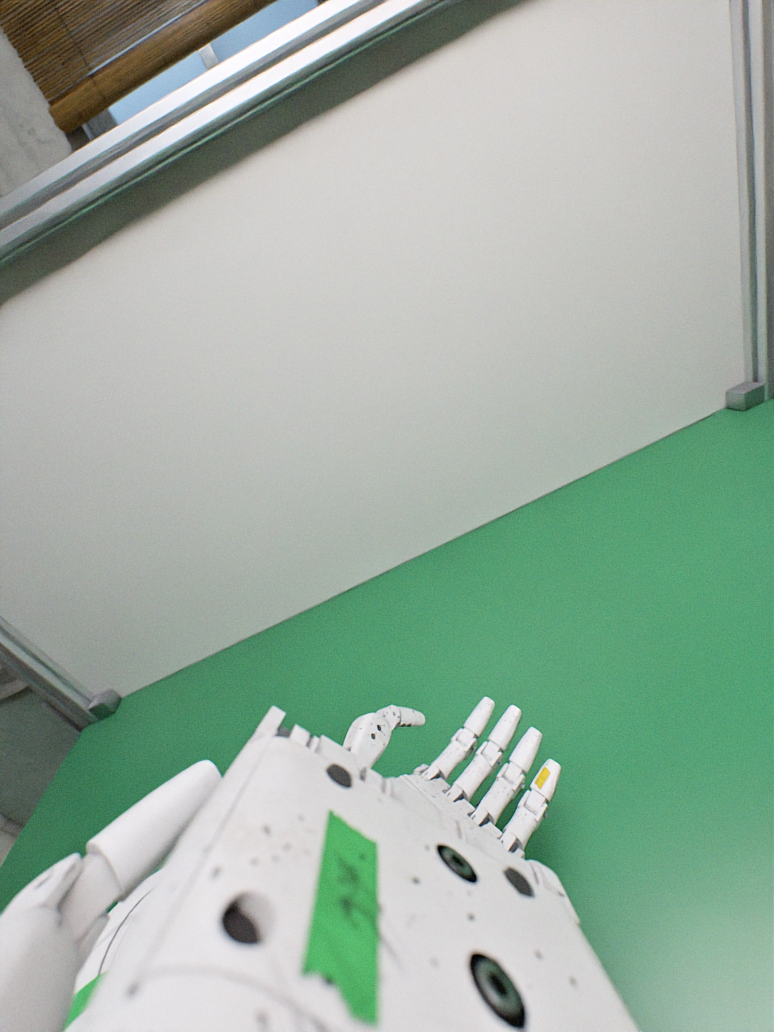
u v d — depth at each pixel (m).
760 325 0.632
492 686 0.468
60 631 0.731
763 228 0.565
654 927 0.263
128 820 0.084
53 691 0.737
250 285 0.543
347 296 0.565
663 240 0.588
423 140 0.502
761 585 0.423
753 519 0.497
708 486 0.578
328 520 0.709
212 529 0.686
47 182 0.441
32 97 0.875
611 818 0.321
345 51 0.437
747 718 0.335
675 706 0.366
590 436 0.708
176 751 0.613
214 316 0.553
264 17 0.917
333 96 0.473
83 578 0.692
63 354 0.547
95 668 0.776
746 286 0.625
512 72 0.485
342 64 0.456
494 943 0.054
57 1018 0.055
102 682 0.792
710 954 0.244
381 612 0.674
